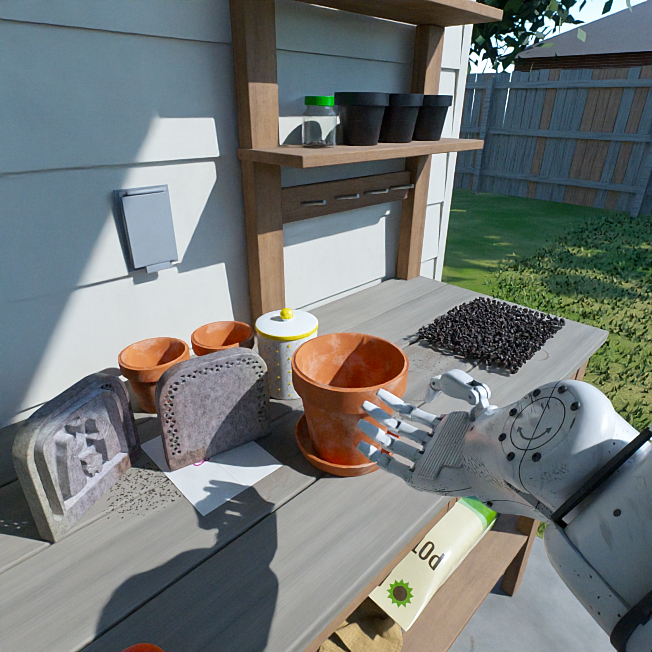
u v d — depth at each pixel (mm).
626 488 217
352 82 1003
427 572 1075
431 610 1087
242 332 823
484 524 1212
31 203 650
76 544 517
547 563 1500
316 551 513
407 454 455
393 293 1216
